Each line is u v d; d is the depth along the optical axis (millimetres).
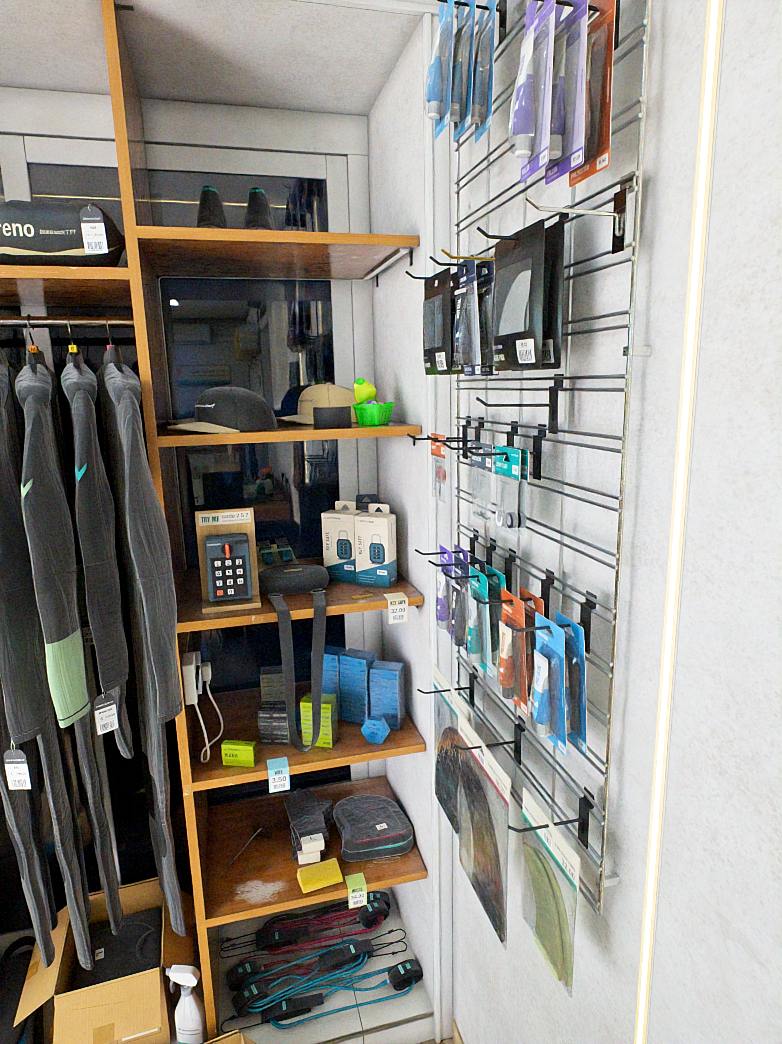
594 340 895
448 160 1355
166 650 1257
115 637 1344
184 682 1504
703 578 724
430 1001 1848
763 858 670
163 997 1716
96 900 1956
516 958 1342
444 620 1302
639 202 734
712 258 674
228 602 1544
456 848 1681
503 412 1199
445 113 993
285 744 1684
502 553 1253
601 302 872
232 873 1768
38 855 1653
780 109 583
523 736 1223
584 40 701
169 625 1278
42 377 1289
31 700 1227
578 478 963
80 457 1232
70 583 1222
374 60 1469
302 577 1620
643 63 706
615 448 807
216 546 1486
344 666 1763
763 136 602
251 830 1937
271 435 1418
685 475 736
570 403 968
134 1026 1608
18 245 1257
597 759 901
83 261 1300
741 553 667
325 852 1838
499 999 1458
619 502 811
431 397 1442
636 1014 919
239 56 1437
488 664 1139
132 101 1401
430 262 1382
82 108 1599
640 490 821
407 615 1588
